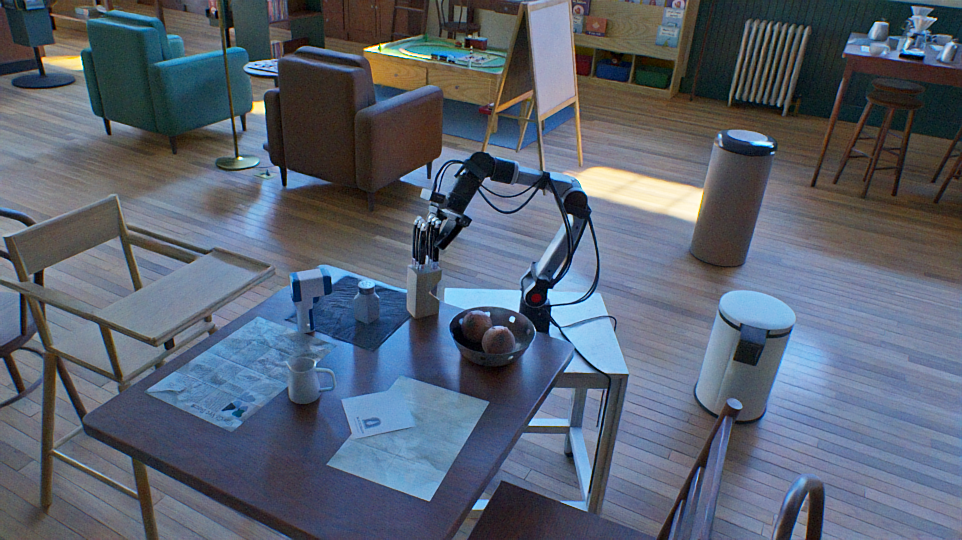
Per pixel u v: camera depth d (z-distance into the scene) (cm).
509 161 167.7
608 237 393.8
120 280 323.8
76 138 485.4
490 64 562.0
